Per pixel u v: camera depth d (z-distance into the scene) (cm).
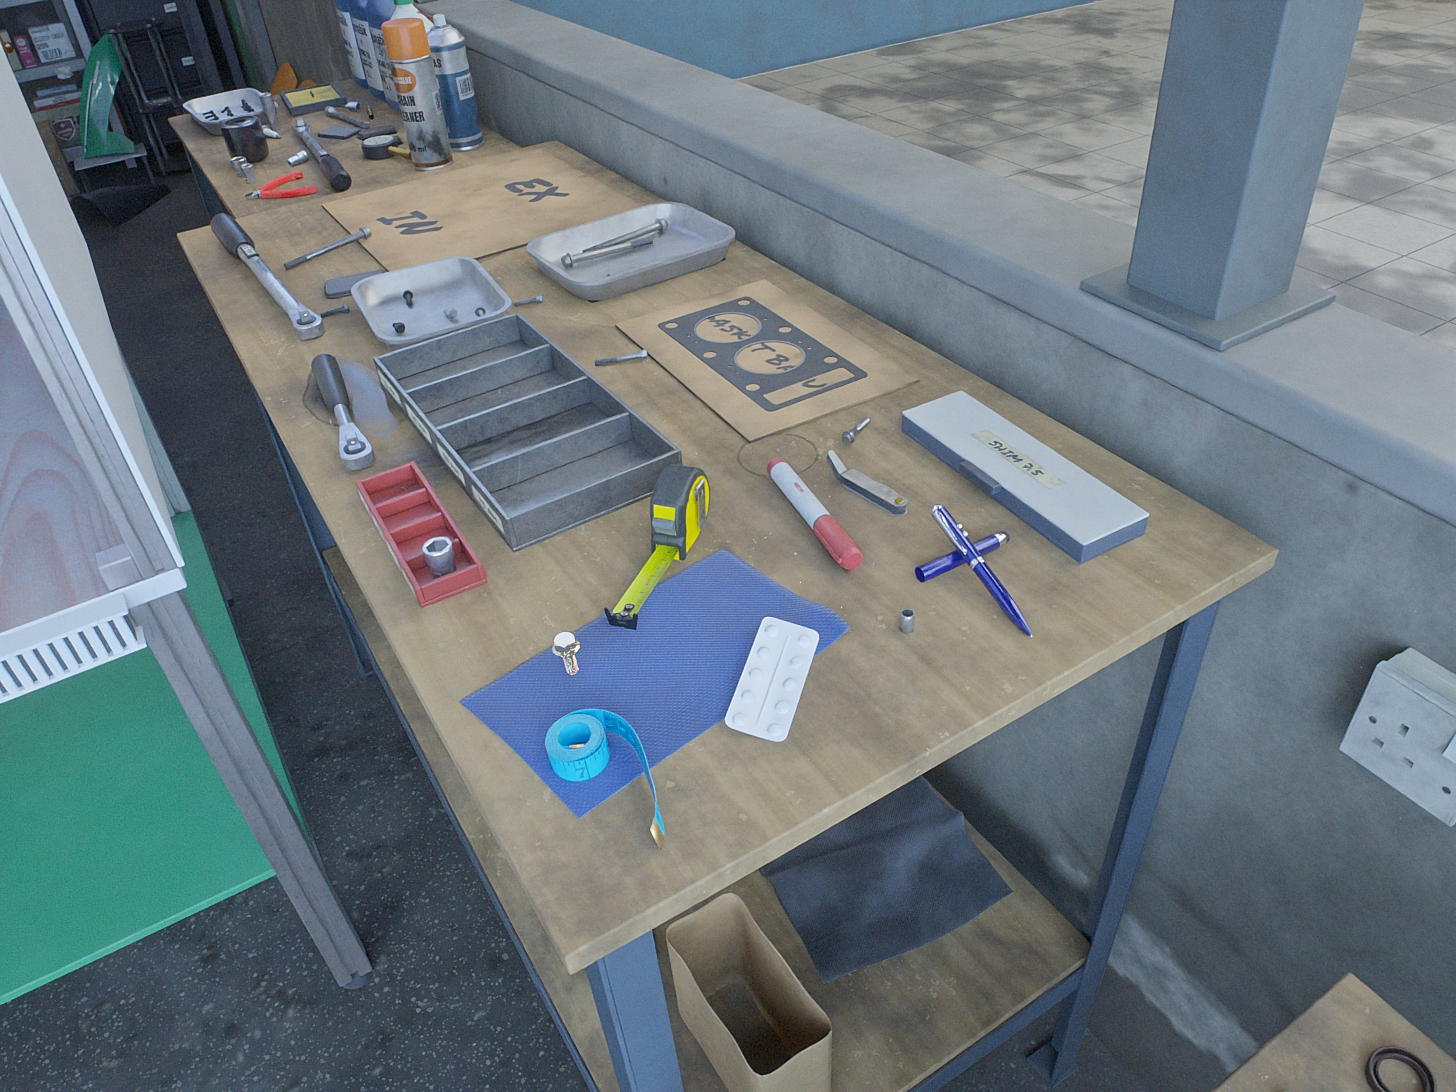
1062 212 98.8
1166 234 79.2
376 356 105.4
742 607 71.8
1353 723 72.7
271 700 180.7
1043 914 111.4
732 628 70.2
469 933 142.9
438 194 141.7
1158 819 101.1
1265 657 82.3
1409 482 66.2
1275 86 68.0
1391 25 508.0
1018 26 537.3
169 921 120.4
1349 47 70.1
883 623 70.1
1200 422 79.4
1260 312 79.0
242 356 107.4
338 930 129.8
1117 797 105.5
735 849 56.7
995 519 78.3
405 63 153.6
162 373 281.8
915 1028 102.5
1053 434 86.9
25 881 125.1
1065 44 503.3
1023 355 93.5
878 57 500.9
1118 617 69.2
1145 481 81.0
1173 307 80.4
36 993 138.6
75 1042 132.8
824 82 470.5
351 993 136.7
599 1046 102.9
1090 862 113.8
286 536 218.7
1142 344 80.9
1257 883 92.4
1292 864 87.9
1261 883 91.9
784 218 118.7
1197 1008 106.7
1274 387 72.5
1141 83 444.5
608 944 53.6
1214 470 79.9
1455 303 271.4
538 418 92.5
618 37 442.8
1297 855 87.0
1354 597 73.3
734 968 107.2
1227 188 73.3
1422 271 287.4
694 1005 96.9
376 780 165.3
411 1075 127.7
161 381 278.1
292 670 186.3
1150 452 84.9
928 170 109.9
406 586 76.1
